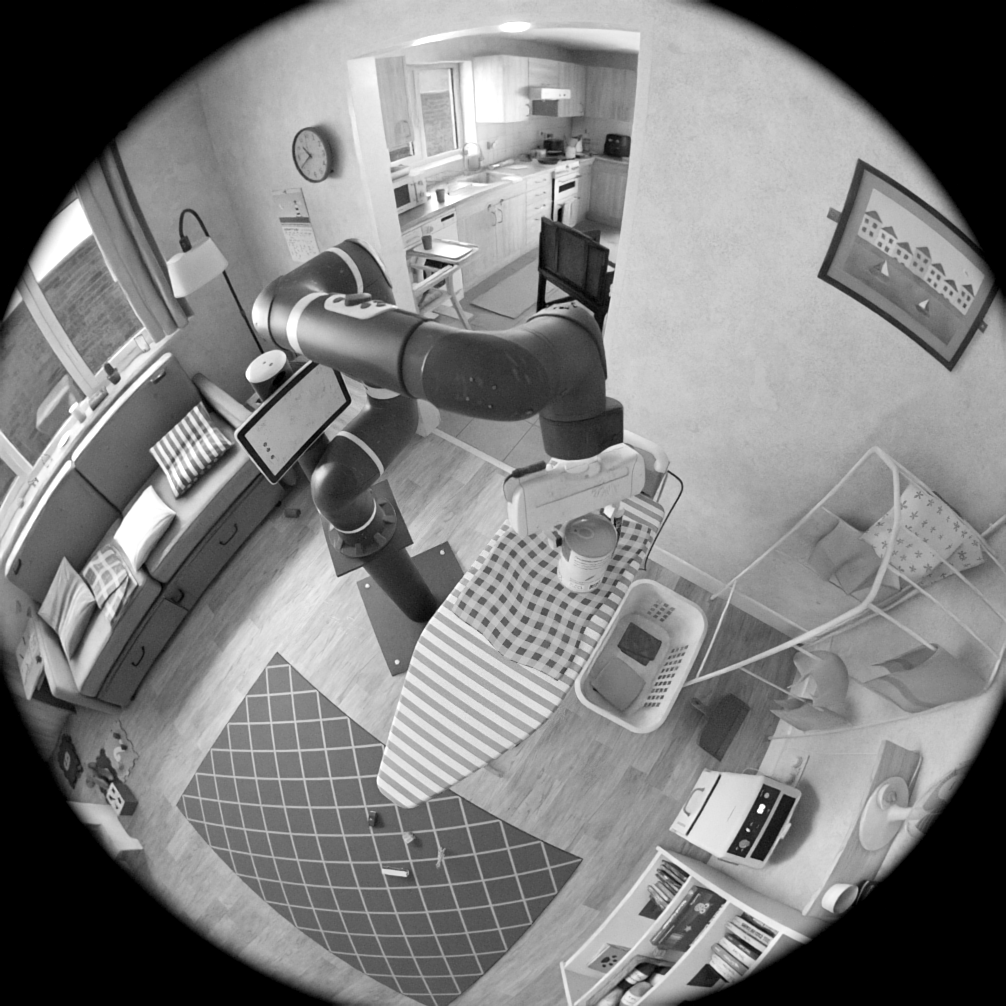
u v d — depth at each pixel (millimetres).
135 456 1636
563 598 937
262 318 451
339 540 1077
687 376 1076
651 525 1033
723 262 756
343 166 1068
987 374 404
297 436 733
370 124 925
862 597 1169
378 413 827
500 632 897
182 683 1544
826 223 519
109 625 1258
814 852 647
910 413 654
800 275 652
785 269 667
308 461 797
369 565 1184
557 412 449
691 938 654
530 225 3346
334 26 523
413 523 2053
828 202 479
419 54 1666
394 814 1304
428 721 789
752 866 750
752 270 724
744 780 1008
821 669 738
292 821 1236
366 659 1684
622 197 3736
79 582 1281
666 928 703
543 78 2392
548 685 830
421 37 547
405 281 1562
